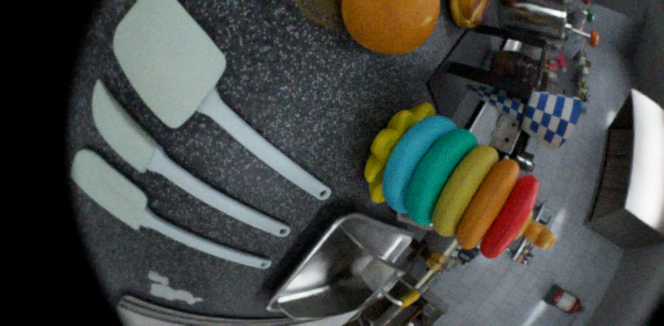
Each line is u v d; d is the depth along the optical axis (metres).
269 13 0.109
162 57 0.058
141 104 0.060
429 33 0.160
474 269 1.739
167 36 0.056
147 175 0.073
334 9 0.142
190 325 0.092
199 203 0.116
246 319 0.193
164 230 0.084
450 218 0.164
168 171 0.084
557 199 1.657
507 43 0.451
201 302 0.123
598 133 1.644
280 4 0.111
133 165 0.058
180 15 0.055
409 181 0.197
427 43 0.242
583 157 1.667
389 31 0.137
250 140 0.132
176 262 0.098
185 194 0.104
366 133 0.233
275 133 0.154
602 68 1.891
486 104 0.458
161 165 0.078
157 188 0.082
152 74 0.056
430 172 0.174
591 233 1.226
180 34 0.062
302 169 0.181
